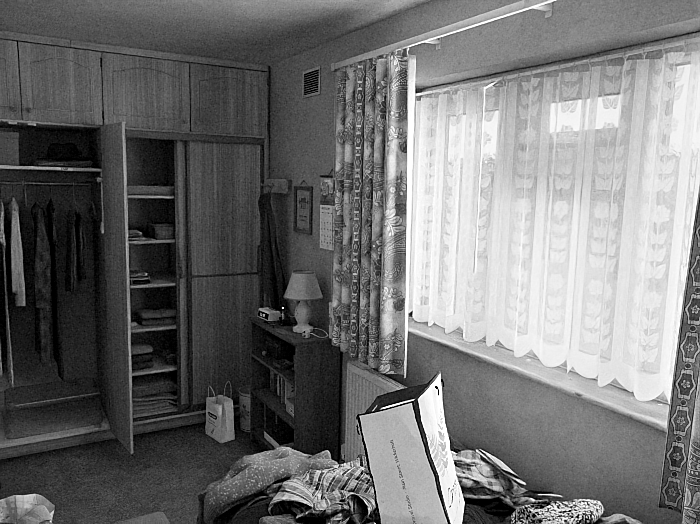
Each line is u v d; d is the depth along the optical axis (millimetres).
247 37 3326
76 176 4138
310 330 3480
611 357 1935
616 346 1928
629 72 1970
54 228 3642
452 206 2528
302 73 3684
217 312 4165
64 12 2935
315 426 3377
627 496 1873
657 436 1776
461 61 2432
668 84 1859
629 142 1960
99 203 3889
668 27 1723
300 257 3836
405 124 2645
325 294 3561
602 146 2068
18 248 3585
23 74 3403
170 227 4040
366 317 2894
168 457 3698
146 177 4361
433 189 2878
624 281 1898
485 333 2474
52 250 3828
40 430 3821
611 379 1943
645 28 1749
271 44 3481
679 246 1764
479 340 2593
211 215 4057
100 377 4244
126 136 3721
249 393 4235
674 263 1775
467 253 2547
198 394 4174
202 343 4141
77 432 3805
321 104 3489
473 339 2479
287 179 3868
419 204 2847
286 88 3896
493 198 2407
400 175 2664
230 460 3674
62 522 2995
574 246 2086
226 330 4214
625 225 1876
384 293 2709
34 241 3936
